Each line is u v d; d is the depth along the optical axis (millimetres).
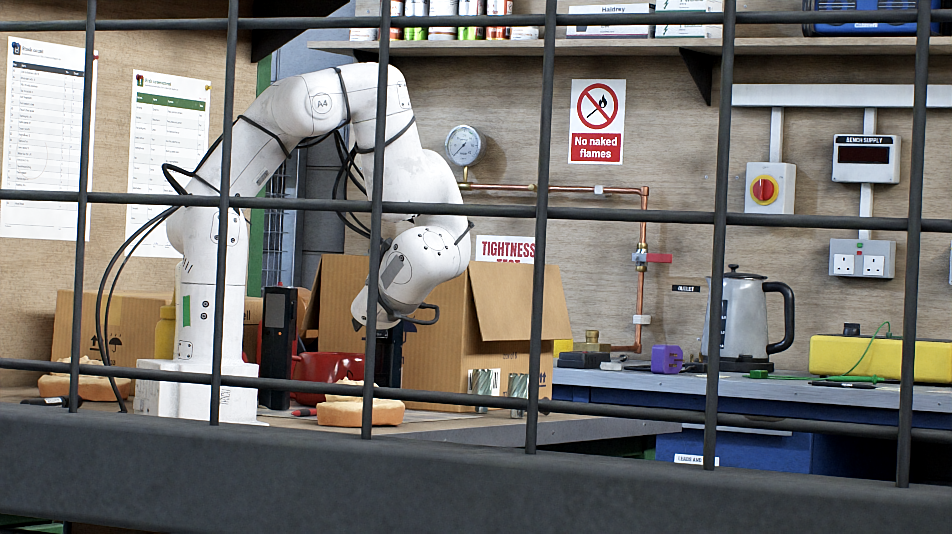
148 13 3756
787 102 5497
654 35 5563
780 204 5478
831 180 5492
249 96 4010
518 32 5803
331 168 6195
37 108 3527
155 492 648
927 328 5371
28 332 3532
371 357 630
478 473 599
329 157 6199
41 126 3537
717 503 567
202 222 2887
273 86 3022
